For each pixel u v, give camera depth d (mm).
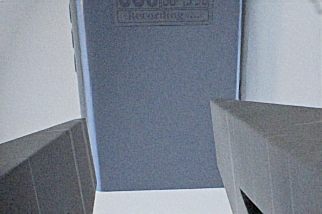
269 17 228
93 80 221
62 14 222
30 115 242
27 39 226
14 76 233
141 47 216
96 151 237
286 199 80
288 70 239
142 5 209
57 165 103
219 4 210
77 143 115
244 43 220
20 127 244
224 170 118
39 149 97
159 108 229
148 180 244
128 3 208
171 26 213
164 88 225
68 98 239
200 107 230
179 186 247
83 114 231
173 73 222
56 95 238
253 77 239
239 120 99
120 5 208
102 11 209
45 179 97
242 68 224
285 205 80
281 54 235
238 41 218
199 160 241
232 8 211
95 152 237
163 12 210
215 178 246
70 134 111
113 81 222
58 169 104
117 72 220
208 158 241
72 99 239
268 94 244
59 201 102
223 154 117
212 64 221
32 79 234
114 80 222
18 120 242
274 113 100
